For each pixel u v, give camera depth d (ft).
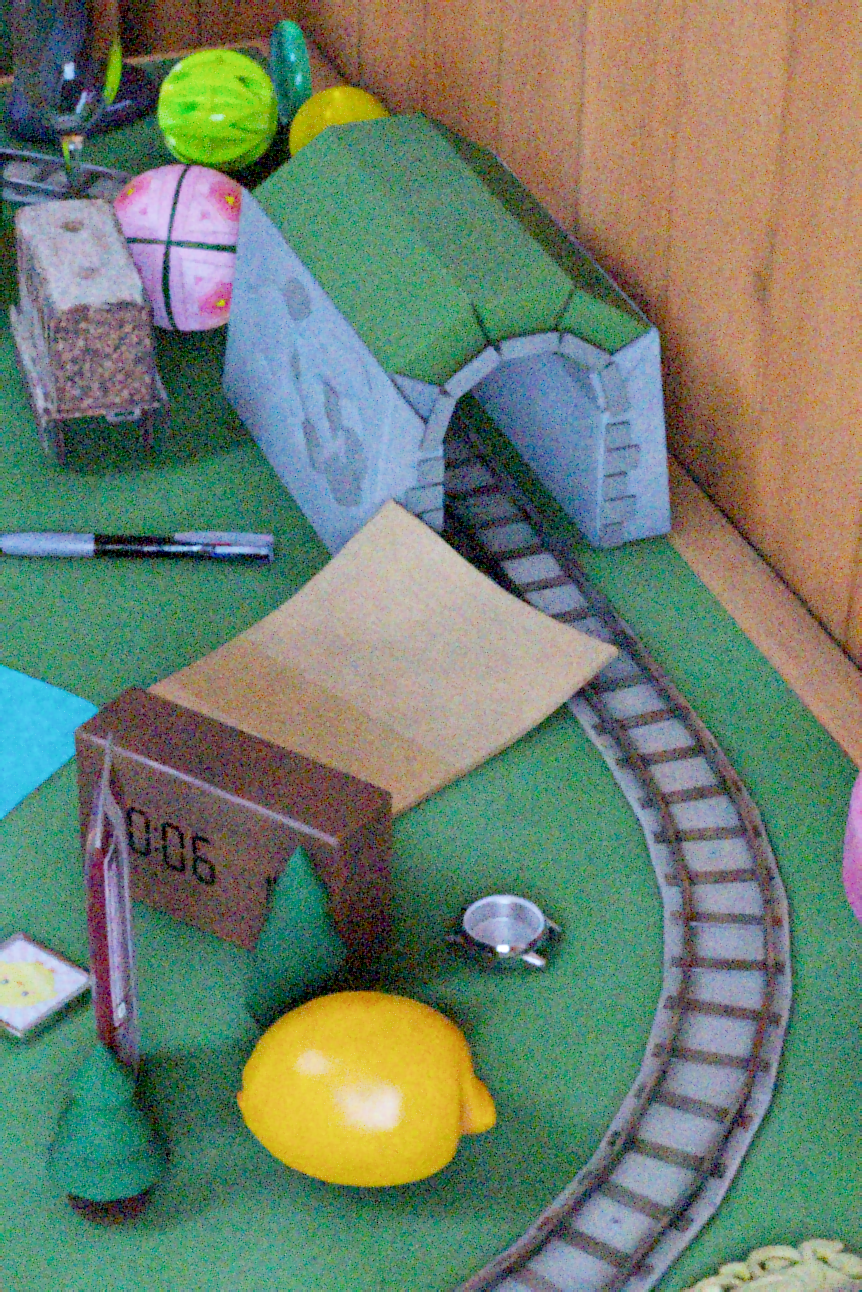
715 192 5.122
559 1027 4.231
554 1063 4.172
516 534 5.213
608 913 4.430
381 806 4.200
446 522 5.240
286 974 4.076
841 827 4.599
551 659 4.867
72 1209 3.930
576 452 5.197
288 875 4.036
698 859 4.512
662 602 5.076
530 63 5.755
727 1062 4.155
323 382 5.135
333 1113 3.844
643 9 5.244
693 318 5.304
